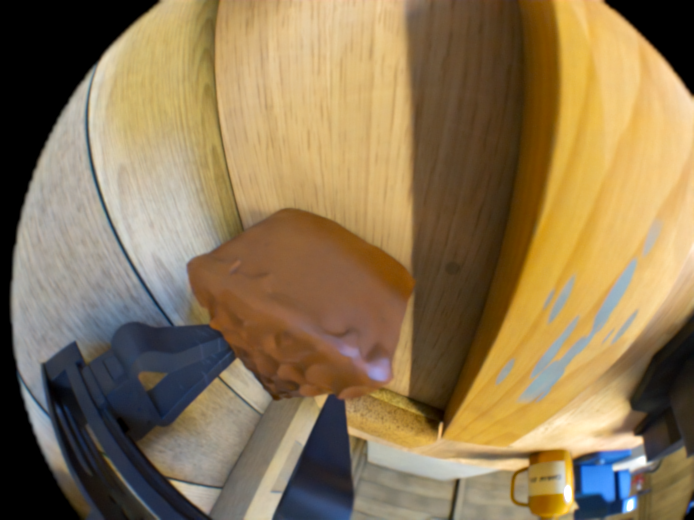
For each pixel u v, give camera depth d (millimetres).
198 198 123
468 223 85
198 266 58
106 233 63
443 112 60
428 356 154
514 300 67
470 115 58
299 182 94
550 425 182
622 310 53
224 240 161
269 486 219
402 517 1110
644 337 82
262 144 83
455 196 80
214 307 62
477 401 118
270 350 67
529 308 67
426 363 161
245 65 55
